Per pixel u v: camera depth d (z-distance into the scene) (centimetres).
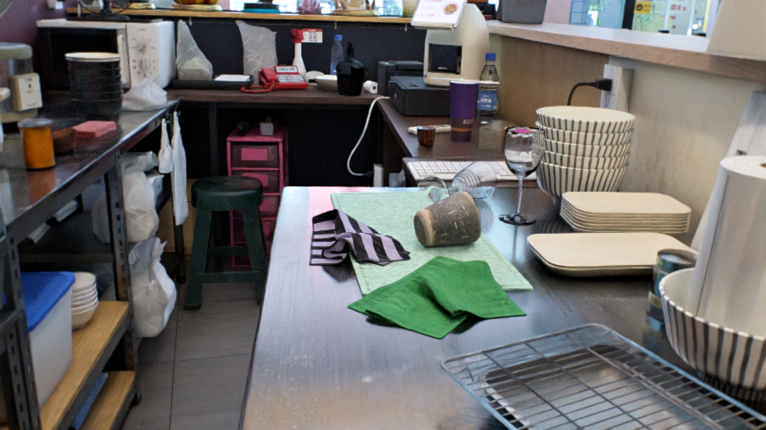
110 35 268.7
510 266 102.9
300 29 323.4
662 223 115.3
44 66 269.8
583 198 125.2
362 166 346.6
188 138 333.7
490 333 82.4
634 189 145.4
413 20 230.3
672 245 110.1
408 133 208.2
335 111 336.8
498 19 314.0
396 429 63.2
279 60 326.8
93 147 175.0
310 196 137.6
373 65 331.9
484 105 228.5
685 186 125.3
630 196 126.0
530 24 262.8
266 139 293.6
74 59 203.2
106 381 197.4
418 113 238.7
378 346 78.4
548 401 62.0
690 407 64.9
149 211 205.8
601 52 152.8
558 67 191.1
